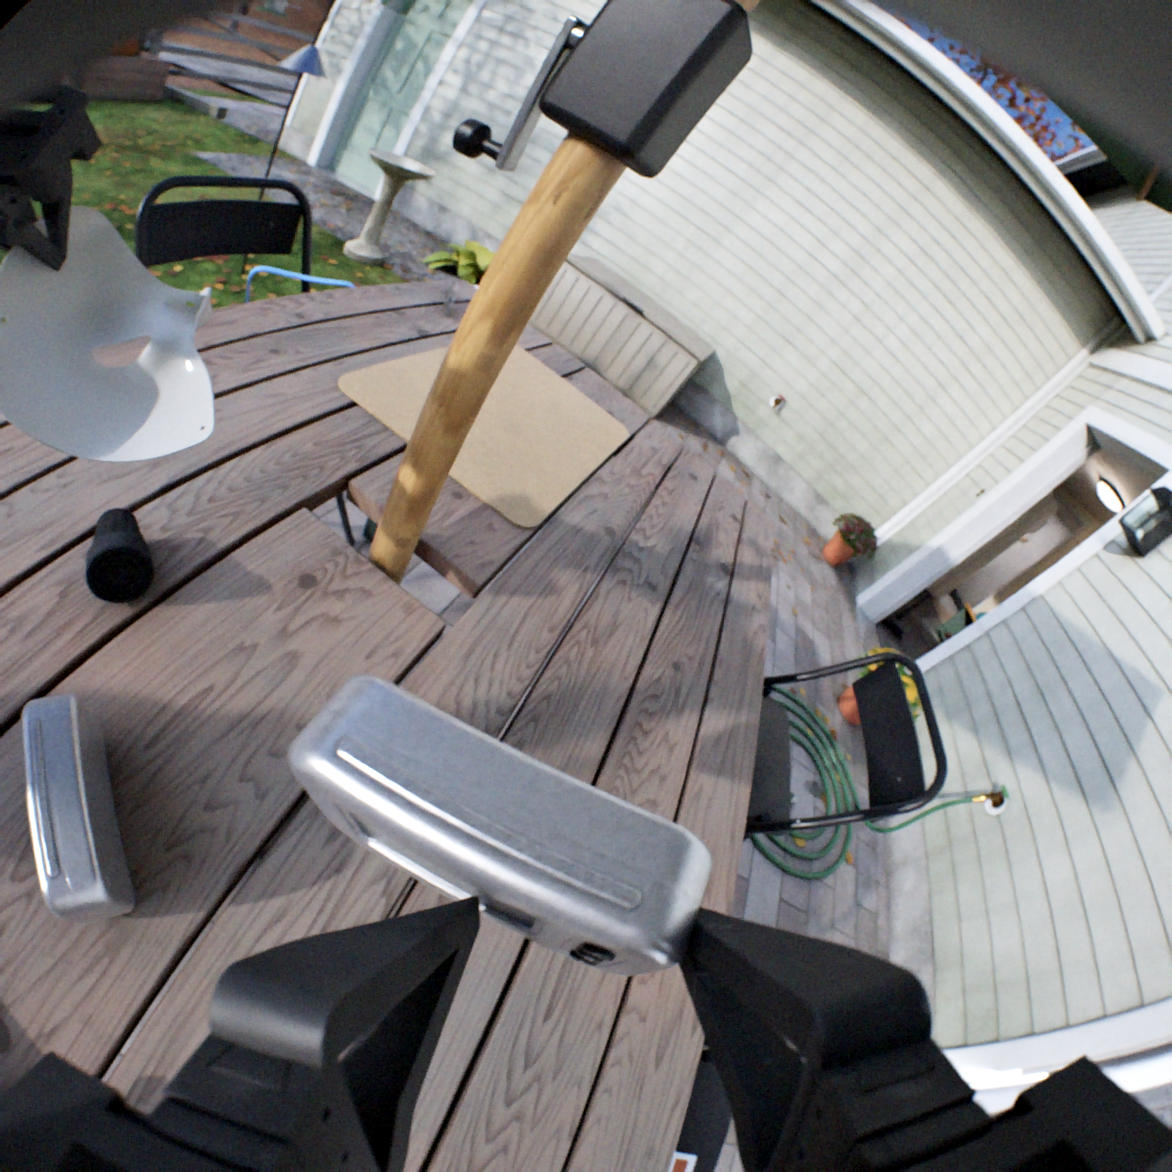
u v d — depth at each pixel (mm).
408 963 72
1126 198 2346
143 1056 118
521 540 506
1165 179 393
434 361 612
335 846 249
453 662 376
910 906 1548
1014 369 2545
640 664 523
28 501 207
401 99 2599
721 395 3402
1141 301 1604
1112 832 1024
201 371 203
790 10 1619
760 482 3637
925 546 2999
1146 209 2023
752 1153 56
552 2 1872
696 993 94
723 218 2651
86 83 1449
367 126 2789
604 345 2882
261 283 1621
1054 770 1362
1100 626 1481
